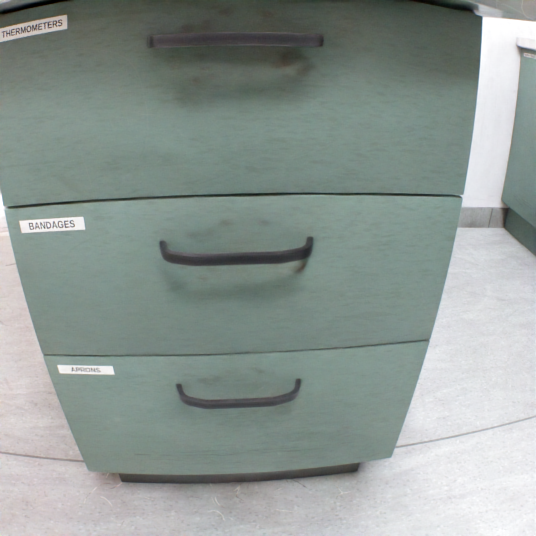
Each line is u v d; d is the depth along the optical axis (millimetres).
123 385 585
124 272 502
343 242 508
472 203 1839
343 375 608
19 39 363
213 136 438
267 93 422
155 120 424
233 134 439
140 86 406
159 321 538
